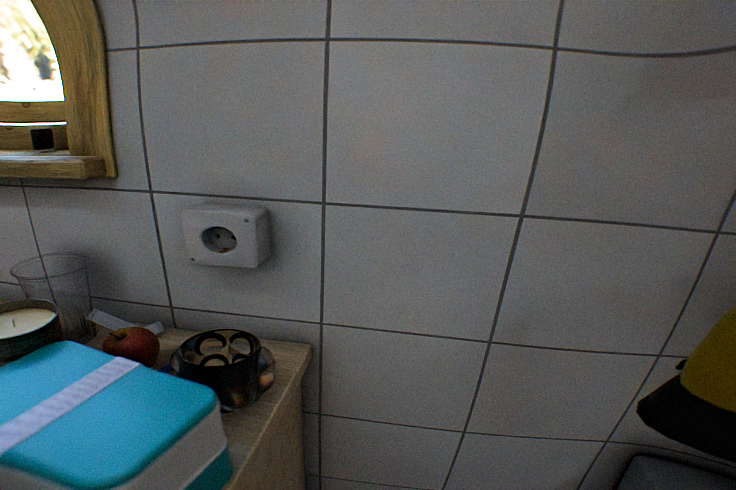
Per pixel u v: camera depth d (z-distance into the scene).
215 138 0.450
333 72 0.400
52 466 0.225
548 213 0.426
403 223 0.457
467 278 0.474
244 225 0.442
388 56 0.385
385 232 0.466
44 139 0.521
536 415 0.549
